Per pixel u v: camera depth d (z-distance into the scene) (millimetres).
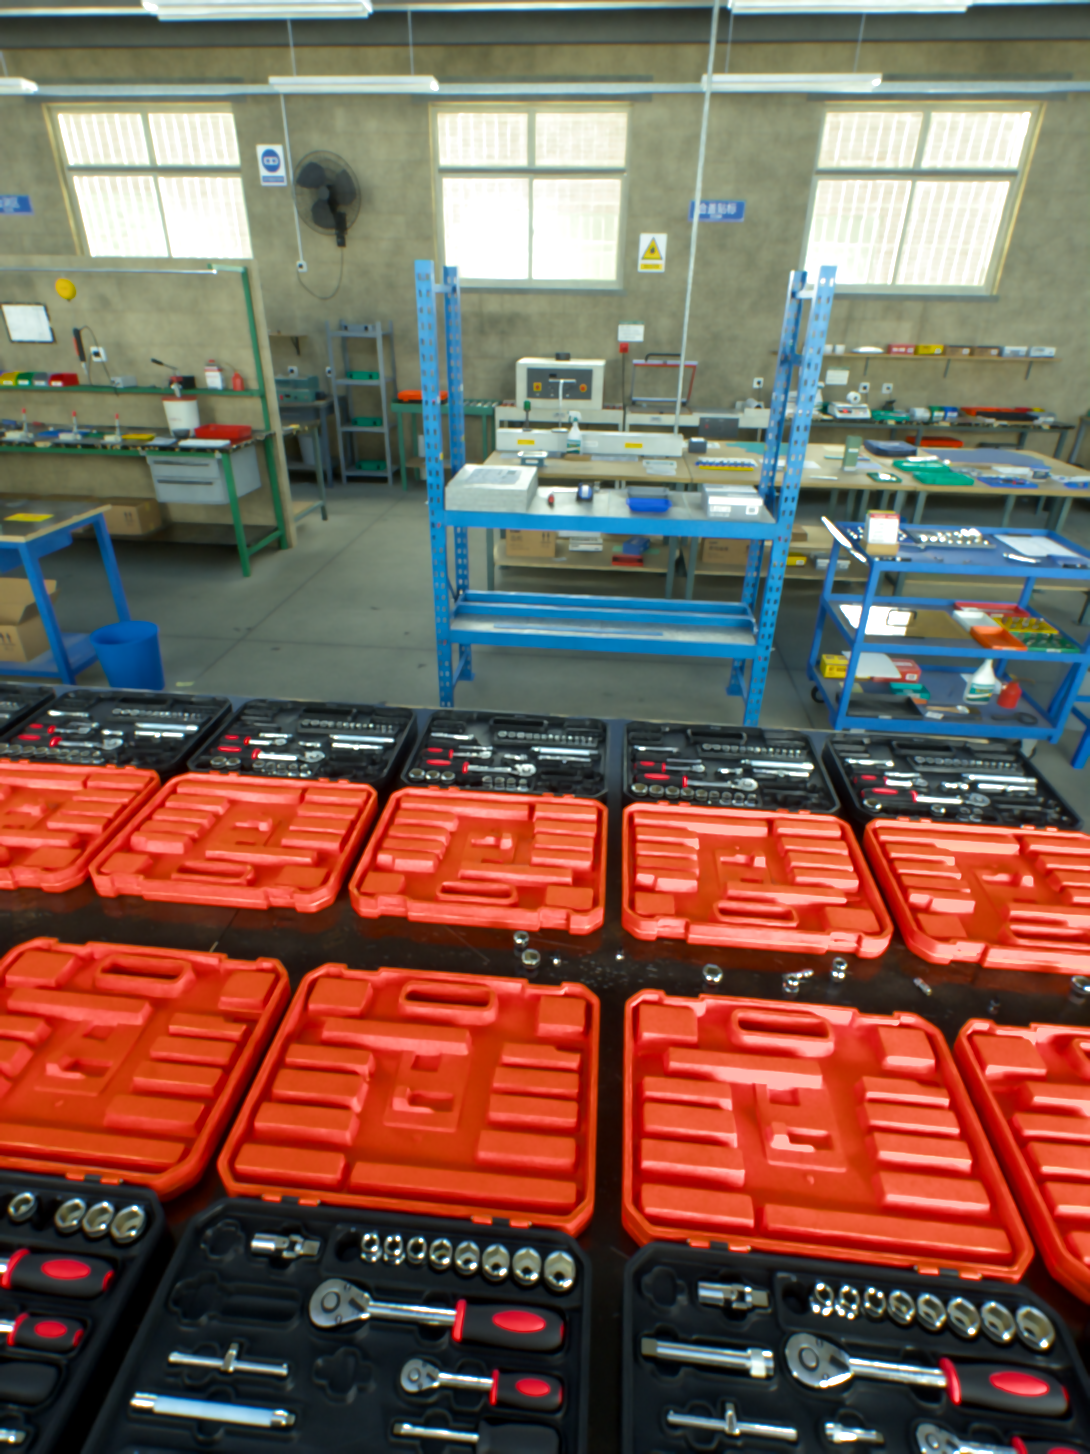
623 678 3851
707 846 1444
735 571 4726
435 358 2688
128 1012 1064
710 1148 903
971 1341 761
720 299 7120
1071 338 7005
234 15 4214
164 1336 741
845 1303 759
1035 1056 1025
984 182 6629
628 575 5312
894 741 1759
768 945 1234
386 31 6328
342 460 7693
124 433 5124
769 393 7467
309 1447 671
